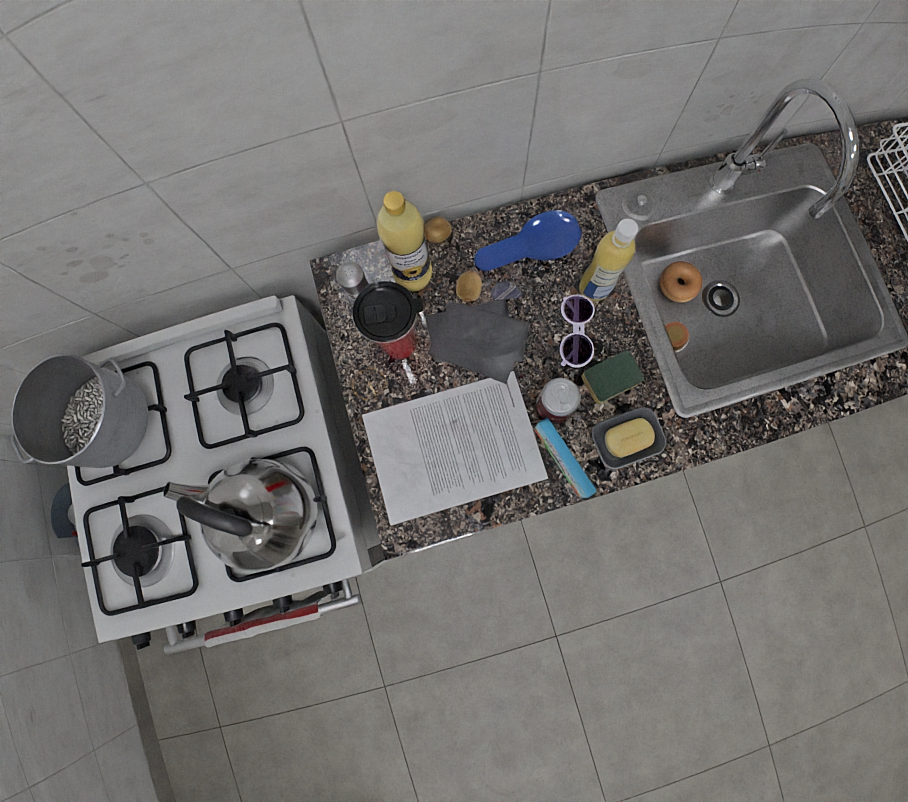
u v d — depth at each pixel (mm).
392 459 967
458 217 1086
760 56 820
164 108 613
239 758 1686
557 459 930
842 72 906
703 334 1179
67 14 447
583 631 1752
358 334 1013
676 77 831
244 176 783
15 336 980
